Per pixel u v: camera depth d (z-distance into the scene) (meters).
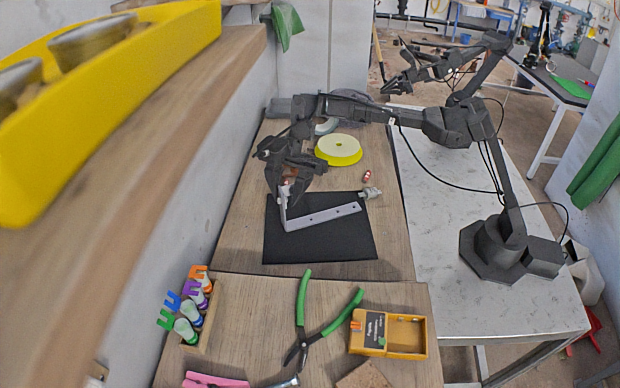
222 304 0.482
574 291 0.607
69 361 0.052
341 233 0.696
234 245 0.674
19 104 0.088
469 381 1.076
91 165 0.088
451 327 0.577
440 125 0.501
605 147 1.235
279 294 0.499
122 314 0.349
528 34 4.817
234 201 0.780
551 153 2.367
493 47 0.892
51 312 0.050
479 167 0.987
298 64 1.401
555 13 4.755
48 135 0.068
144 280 0.409
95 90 0.086
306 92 1.501
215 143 0.693
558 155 2.348
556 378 1.012
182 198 0.537
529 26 4.671
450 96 1.077
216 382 0.368
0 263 0.057
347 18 1.232
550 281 0.638
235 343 0.432
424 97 3.087
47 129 0.068
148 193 0.091
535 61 1.951
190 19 0.148
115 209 0.074
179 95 0.126
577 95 1.663
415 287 0.504
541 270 0.646
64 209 0.073
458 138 0.493
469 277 0.666
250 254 0.657
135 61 0.107
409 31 5.566
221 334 0.442
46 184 0.070
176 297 0.402
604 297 1.267
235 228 0.712
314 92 1.499
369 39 1.290
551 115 2.988
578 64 2.454
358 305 0.483
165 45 0.128
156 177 0.095
